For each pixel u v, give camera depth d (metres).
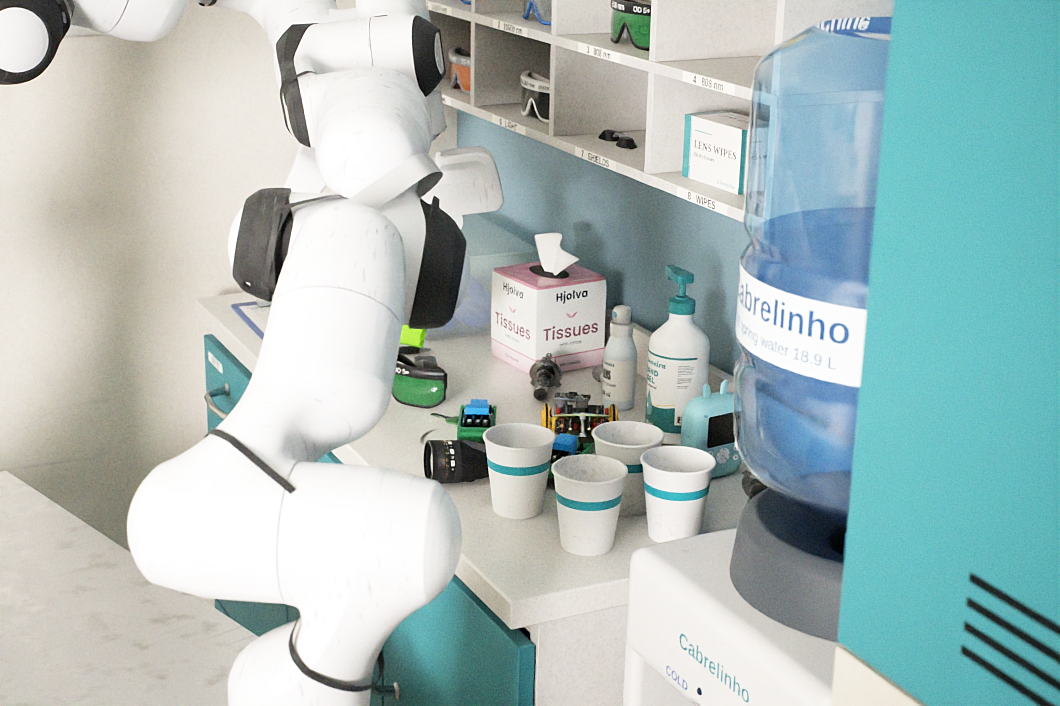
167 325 2.590
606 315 2.258
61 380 2.540
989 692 0.971
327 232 1.359
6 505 2.122
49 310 2.501
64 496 2.597
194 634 1.801
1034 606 0.927
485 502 1.782
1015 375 0.918
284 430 1.269
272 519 1.215
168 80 2.480
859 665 1.085
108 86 2.443
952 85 0.937
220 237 2.586
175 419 2.641
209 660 1.747
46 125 2.420
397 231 1.398
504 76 2.244
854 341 1.263
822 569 1.351
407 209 1.483
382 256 1.359
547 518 1.745
